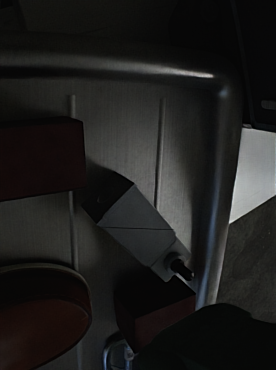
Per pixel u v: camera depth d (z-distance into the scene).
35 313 0.234
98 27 0.314
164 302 0.298
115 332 0.344
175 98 0.292
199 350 0.066
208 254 0.351
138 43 0.245
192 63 0.265
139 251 0.268
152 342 0.078
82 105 0.254
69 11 0.295
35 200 0.259
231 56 0.332
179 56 0.259
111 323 0.337
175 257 0.281
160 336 0.077
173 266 0.279
